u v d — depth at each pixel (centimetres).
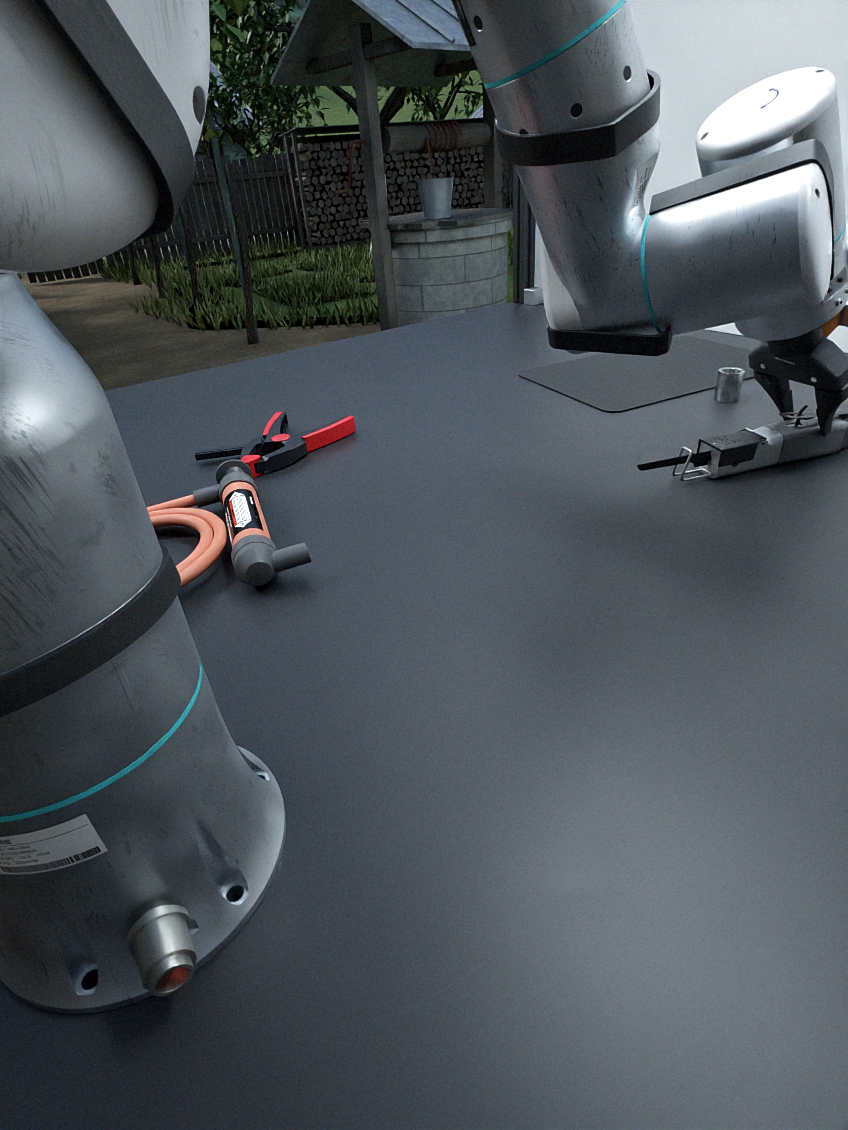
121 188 13.4
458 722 42.0
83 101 12.4
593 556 58.0
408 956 29.8
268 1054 26.9
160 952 26.8
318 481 76.8
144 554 24.8
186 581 56.4
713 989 27.7
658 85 42.7
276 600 55.8
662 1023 26.8
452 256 487.1
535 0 37.6
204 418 100.8
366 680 46.2
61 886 26.3
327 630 51.6
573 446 80.0
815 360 61.1
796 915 30.1
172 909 28.5
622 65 40.6
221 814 31.0
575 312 53.4
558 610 51.5
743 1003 27.2
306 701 44.8
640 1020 26.9
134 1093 26.1
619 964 28.8
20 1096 26.3
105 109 12.8
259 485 77.1
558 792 36.8
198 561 57.7
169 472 82.7
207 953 30.1
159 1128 25.1
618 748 39.2
